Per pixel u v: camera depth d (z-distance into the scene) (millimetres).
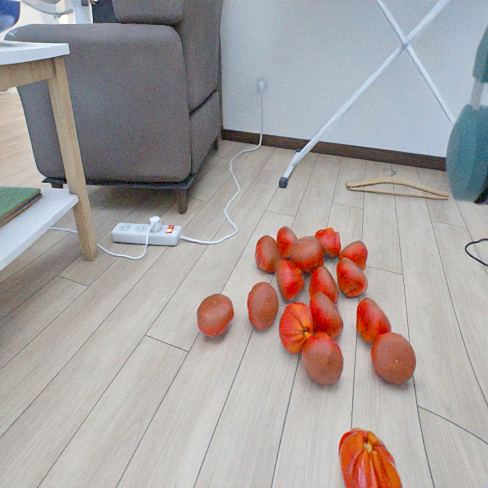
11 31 1037
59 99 834
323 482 537
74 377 684
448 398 654
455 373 697
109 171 1156
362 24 1511
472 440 607
